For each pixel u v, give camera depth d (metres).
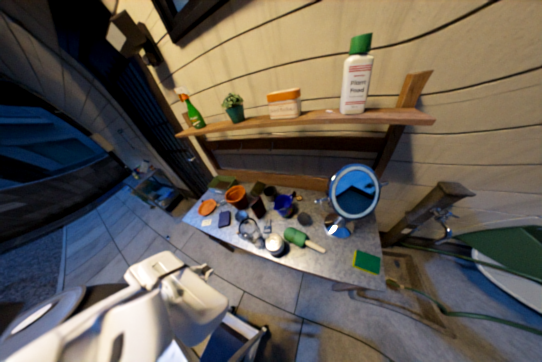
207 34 0.431
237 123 0.535
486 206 0.486
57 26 0.643
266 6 0.325
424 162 0.467
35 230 2.618
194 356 0.330
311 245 0.511
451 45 0.262
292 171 0.839
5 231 2.474
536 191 0.406
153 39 0.497
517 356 0.585
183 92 0.525
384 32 0.281
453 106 0.322
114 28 0.401
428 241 0.811
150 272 0.179
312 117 0.393
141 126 1.168
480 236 0.580
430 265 0.830
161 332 0.096
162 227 1.855
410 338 0.622
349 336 0.682
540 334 0.535
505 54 0.258
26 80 1.420
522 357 0.584
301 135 0.634
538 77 0.269
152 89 0.755
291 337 0.745
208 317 0.146
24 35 0.827
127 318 0.094
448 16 0.245
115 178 3.813
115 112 1.152
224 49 0.459
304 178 0.745
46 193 2.678
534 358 0.584
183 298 0.165
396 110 0.326
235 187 0.793
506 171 0.386
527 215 0.473
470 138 0.355
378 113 0.328
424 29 0.259
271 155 0.807
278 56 0.425
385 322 0.683
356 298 0.747
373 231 0.519
